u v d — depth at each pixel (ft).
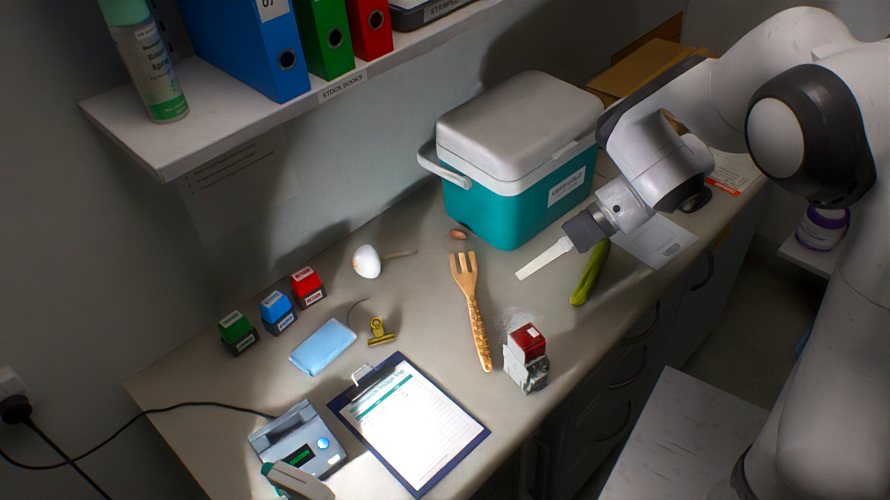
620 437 5.831
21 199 2.752
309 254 4.300
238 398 3.536
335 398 3.506
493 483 5.012
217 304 3.896
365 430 3.350
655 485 3.085
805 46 1.797
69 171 2.847
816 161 1.551
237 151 3.461
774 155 1.632
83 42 2.637
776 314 7.480
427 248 4.369
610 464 6.190
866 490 1.860
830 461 1.883
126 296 3.383
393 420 3.388
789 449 1.982
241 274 3.926
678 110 2.374
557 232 4.442
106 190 3.019
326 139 3.913
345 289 4.115
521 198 3.992
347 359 3.709
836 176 1.556
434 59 4.288
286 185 3.849
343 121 3.946
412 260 4.289
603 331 3.795
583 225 3.228
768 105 1.622
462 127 3.991
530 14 4.839
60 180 2.837
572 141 4.065
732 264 5.829
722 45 6.845
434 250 4.352
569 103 4.156
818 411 1.938
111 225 3.124
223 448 3.313
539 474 4.822
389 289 4.102
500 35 4.692
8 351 3.039
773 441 2.434
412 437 3.311
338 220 4.352
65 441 3.539
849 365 1.851
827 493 1.907
